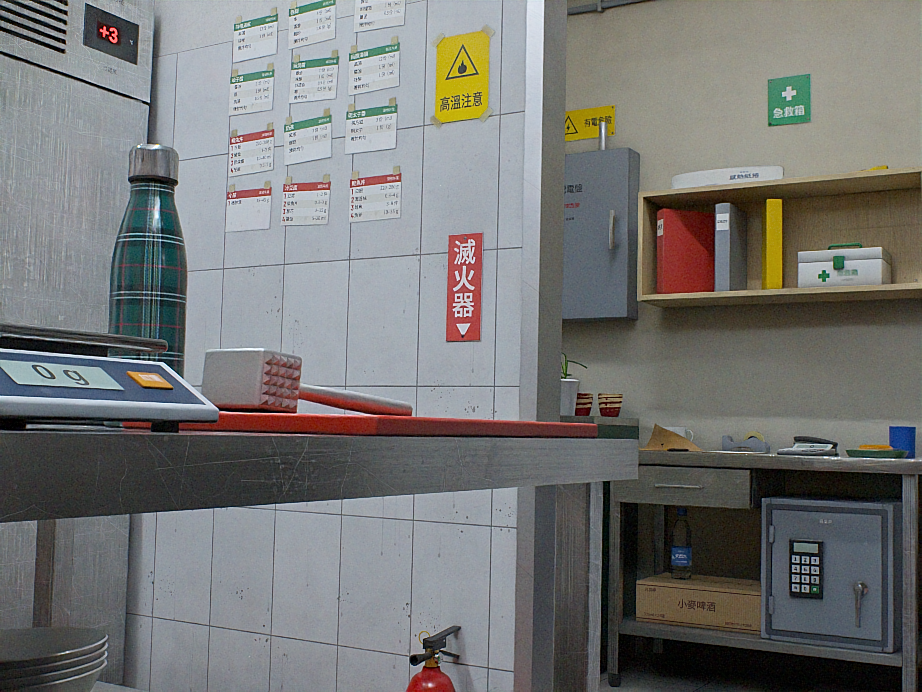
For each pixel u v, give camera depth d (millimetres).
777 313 3796
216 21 2910
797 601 3257
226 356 953
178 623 2814
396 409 1115
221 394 949
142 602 2884
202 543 2793
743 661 3757
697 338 3935
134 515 2923
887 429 3583
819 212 3740
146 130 2926
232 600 2728
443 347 2471
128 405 645
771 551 3311
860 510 3184
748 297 3654
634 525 3963
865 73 3705
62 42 2731
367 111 2628
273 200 2760
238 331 2785
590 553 1093
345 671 2539
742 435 3825
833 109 3751
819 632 3218
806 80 3802
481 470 858
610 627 3521
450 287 2469
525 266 2371
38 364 631
